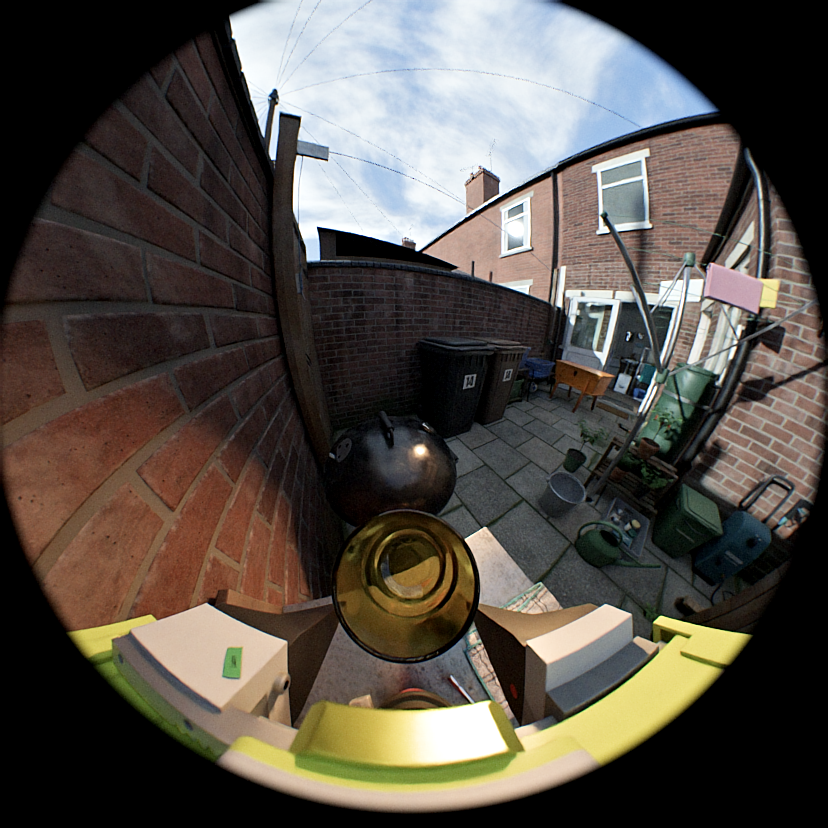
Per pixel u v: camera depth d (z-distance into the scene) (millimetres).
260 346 394
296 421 644
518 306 2453
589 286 2341
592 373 1941
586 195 1610
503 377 1804
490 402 1901
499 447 1670
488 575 213
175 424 121
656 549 417
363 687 71
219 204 149
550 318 2885
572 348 2855
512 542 809
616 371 3224
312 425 732
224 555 128
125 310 56
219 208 154
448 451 556
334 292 1432
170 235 83
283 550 268
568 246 2408
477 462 1497
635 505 751
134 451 64
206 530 119
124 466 51
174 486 98
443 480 454
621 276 1747
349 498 390
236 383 274
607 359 2380
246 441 274
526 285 3637
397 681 82
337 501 404
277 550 248
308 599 259
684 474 486
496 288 2138
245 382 305
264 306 422
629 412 2102
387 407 2167
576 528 779
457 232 5245
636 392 2688
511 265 3853
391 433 465
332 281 1384
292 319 547
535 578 589
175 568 59
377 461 435
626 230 1339
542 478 1236
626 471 776
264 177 267
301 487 521
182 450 123
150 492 70
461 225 4952
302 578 282
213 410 195
